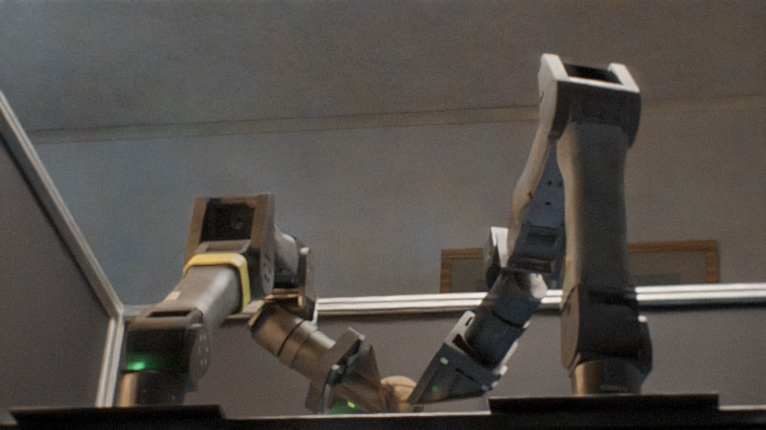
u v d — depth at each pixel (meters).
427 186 3.562
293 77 3.571
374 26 3.413
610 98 1.658
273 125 3.705
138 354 1.570
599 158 1.618
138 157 3.729
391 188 3.574
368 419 1.414
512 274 1.916
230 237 1.891
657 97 3.556
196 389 1.566
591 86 1.665
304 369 2.043
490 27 3.394
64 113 3.729
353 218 3.547
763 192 3.421
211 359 2.648
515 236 1.876
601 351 1.498
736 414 1.362
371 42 3.456
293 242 2.045
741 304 2.547
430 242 3.484
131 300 3.524
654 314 2.562
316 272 3.488
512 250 1.882
